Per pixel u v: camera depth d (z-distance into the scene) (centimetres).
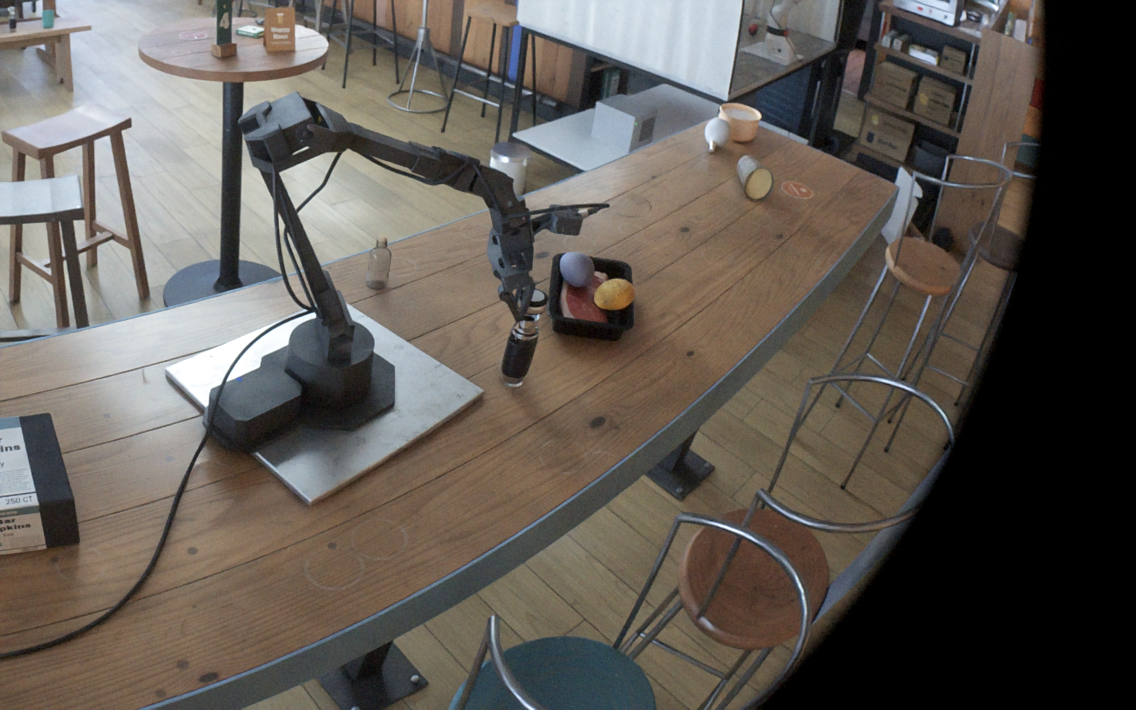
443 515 83.7
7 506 79.3
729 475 177.0
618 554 162.4
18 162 289.2
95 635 70.0
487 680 79.1
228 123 289.1
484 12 430.8
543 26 368.5
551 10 360.7
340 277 139.9
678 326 111.9
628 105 375.0
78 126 292.4
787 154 168.9
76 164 436.9
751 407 203.0
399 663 144.2
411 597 71.8
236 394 101.6
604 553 164.3
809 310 114.8
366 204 382.5
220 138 466.7
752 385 213.5
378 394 105.3
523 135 395.8
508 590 160.8
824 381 87.2
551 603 152.7
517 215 96.9
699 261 129.6
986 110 229.1
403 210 374.3
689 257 131.7
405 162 97.4
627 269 124.7
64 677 64.1
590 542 169.8
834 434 174.6
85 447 100.7
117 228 369.1
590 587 154.1
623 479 88.3
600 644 79.4
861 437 167.1
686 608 81.3
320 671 70.1
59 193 240.4
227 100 286.8
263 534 84.2
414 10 584.6
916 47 314.8
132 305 309.1
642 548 161.6
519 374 104.4
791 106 375.5
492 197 96.3
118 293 317.5
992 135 224.8
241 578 77.7
